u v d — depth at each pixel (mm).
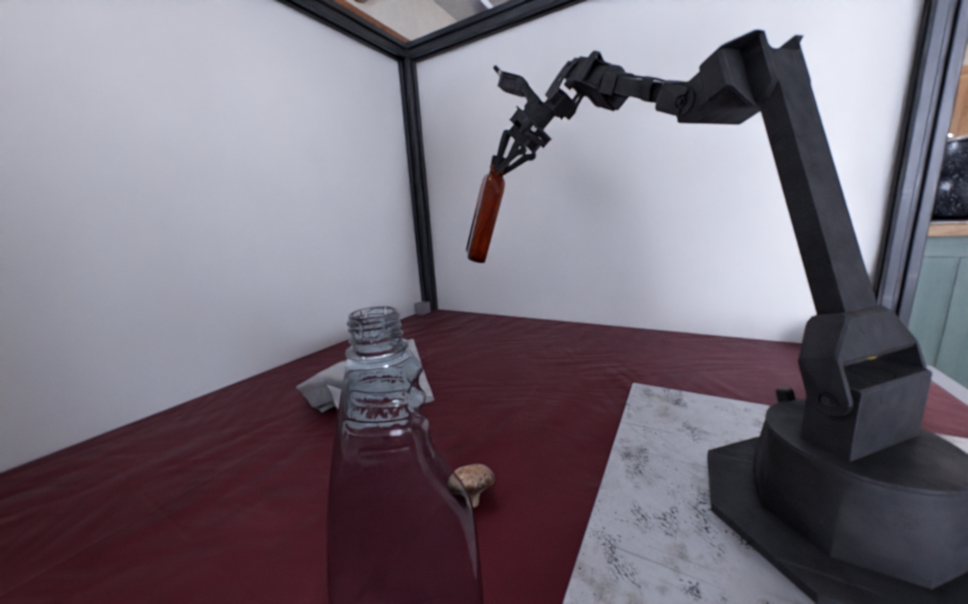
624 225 841
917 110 554
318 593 280
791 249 696
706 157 733
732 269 752
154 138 568
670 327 838
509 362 710
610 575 272
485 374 661
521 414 519
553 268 954
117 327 543
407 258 1100
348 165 892
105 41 515
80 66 496
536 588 274
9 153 448
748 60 318
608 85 502
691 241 779
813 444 286
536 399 559
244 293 697
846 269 284
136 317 561
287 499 381
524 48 870
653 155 780
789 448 290
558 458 420
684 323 821
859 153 622
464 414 528
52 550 334
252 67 687
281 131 743
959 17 515
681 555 285
